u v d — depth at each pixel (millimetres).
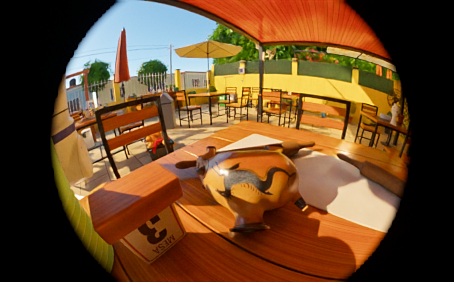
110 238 51
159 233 110
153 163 118
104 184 172
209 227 163
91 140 2001
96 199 64
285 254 117
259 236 147
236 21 1981
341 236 117
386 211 111
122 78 1952
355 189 190
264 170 147
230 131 527
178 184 101
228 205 152
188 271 100
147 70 10830
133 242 83
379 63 2265
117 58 1761
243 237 147
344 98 3836
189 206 195
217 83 7008
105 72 7286
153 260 102
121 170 1405
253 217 133
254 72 5668
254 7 1429
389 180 146
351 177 225
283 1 1137
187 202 203
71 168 208
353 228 121
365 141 2149
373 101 3076
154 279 81
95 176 1200
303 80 4583
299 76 4615
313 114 4599
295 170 159
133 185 86
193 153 363
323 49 5631
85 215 76
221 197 154
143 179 94
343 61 3809
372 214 124
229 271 104
